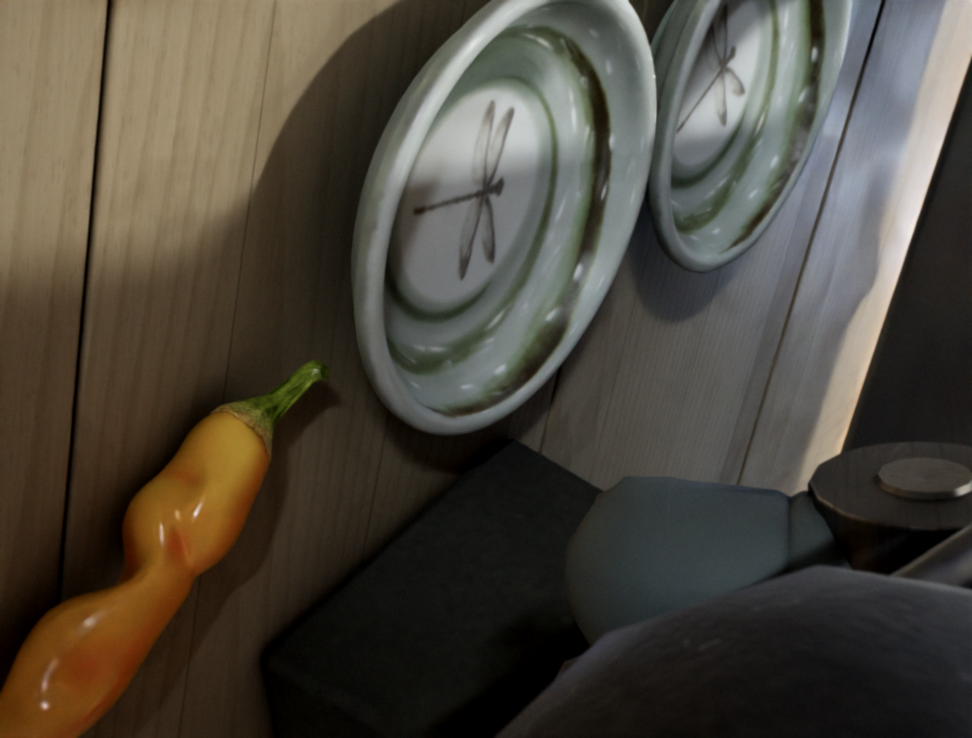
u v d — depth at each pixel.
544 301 0.313
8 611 0.232
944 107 0.557
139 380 0.237
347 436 0.295
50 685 0.225
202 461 0.242
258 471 0.246
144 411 0.241
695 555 0.101
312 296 0.267
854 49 0.451
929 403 0.441
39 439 0.223
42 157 0.202
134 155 0.216
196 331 0.244
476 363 0.300
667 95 0.310
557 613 0.305
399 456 0.316
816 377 0.556
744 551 0.101
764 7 0.361
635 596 0.102
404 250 0.271
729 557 0.101
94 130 0.208
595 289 0.315
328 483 0.296
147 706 0.274
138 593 0.230
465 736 0.280
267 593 0.294
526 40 0.273
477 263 0.295
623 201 0.312
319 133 0.250
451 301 0.292
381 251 0.239
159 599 0.233
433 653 0.297
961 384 0.434
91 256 0.218
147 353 0.236
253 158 0.238
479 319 0.302
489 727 0.282
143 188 0.220
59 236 0.210
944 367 0.436
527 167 0.297
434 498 0.337
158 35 0.211
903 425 0.448
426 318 0.285
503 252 0.302
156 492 0.239
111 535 0.246
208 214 0.235
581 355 0.373
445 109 0.263
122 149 0.214
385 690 0.289
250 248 0.247
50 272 0.211
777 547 0.100
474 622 0.303
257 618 0.294
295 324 0.266
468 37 0.238
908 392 0.444
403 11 0.256
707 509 0.103
